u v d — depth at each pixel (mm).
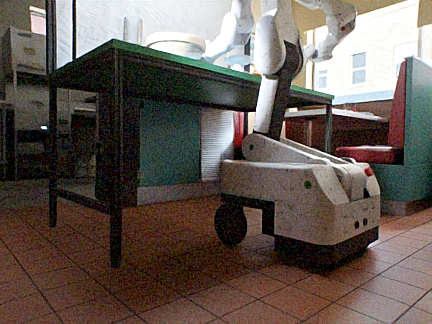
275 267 1174
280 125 1545
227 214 1426
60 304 877
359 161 2334
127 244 1421
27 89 4383
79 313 831
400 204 2144
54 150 1693
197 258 1253
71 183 3682
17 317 821
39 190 3071
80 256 1257
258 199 1281
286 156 1373
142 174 2293
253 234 1614
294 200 1158
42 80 4486
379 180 2224
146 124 2304
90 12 1842
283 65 1436
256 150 1490
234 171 1370
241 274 1103
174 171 2478
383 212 2226
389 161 2181
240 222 1367
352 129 3460
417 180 2204
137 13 2044
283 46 1394
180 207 2304
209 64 1397
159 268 1146
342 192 1175
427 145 2328
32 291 955
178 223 1820
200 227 1736
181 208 2267
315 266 1192
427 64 2256
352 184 1222
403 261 1263
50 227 1694
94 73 1502
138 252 1315
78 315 821
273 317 827
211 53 1638
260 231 1674
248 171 1314
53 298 911
